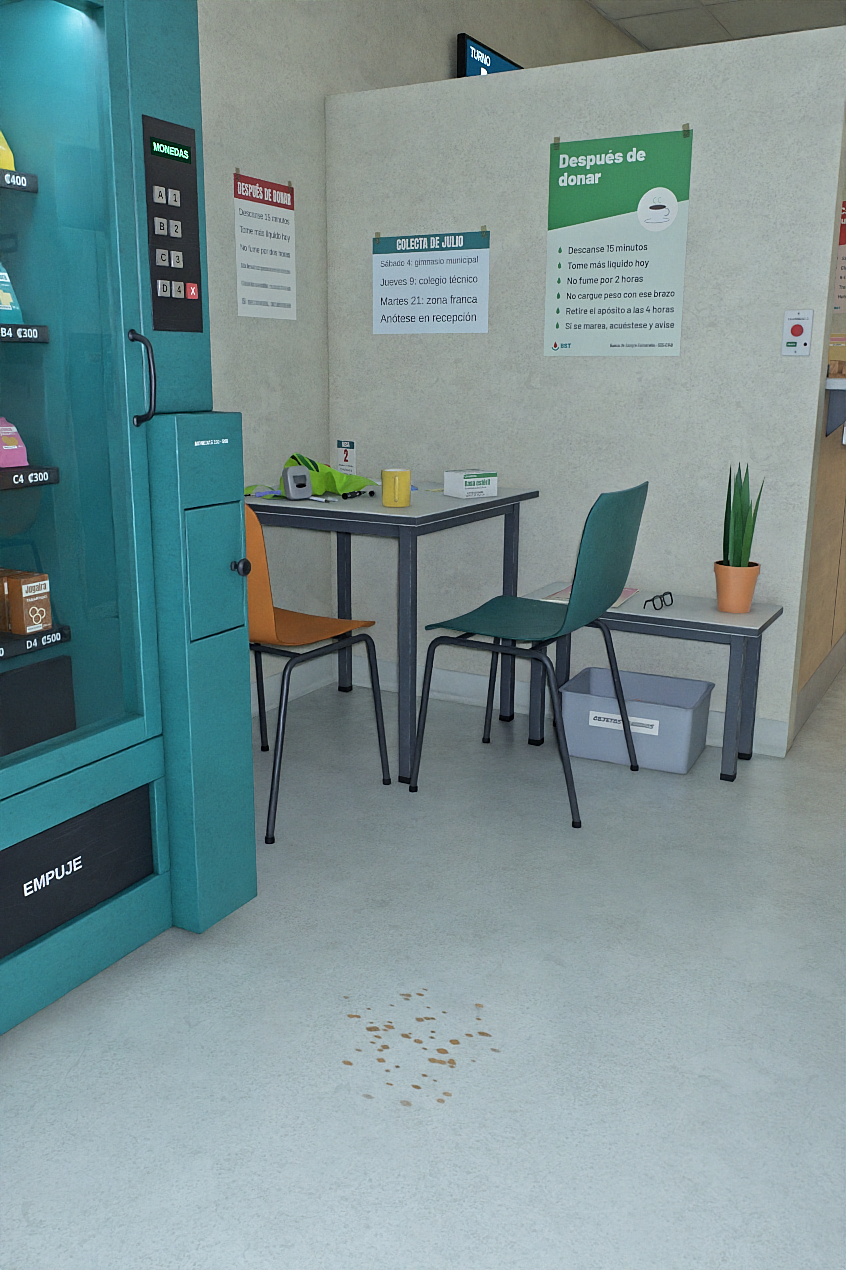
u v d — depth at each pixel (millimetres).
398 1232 1415
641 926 2197
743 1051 1795
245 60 3128
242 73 3124
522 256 3264
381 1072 1736
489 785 2937
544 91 3131
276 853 2517
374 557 3742
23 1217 1436
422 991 1963
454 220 3346
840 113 2775
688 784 2953
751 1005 1926
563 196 3164
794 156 2847
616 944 2127
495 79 3194
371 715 3524
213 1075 1726
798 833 2644
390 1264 1364
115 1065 1749
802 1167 1534
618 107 3039
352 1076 1726
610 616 3000
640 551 3272
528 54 4720
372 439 3649
